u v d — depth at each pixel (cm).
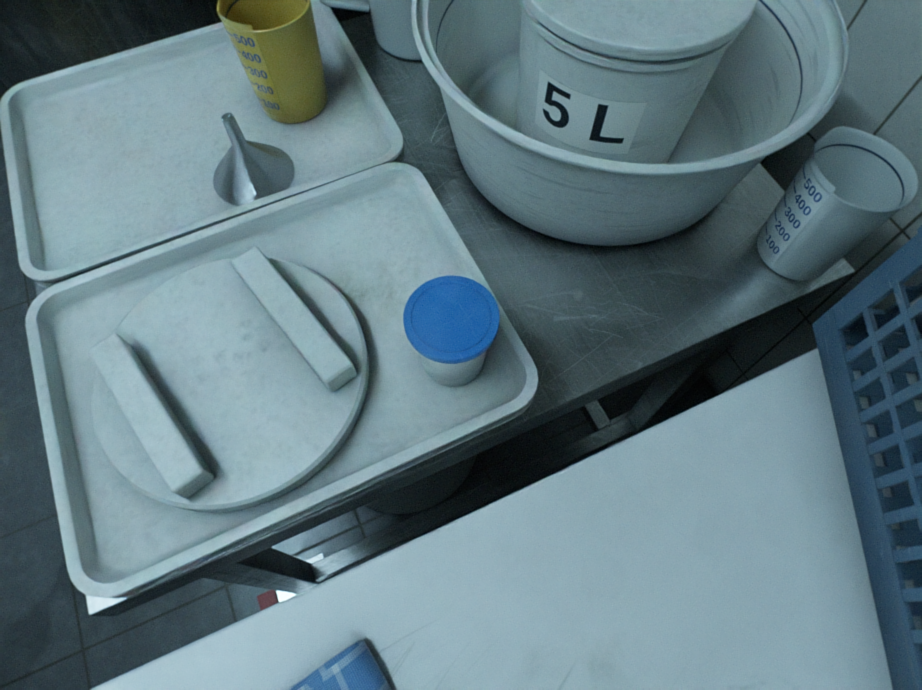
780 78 57.6
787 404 46.9
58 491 45.0
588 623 40.0
